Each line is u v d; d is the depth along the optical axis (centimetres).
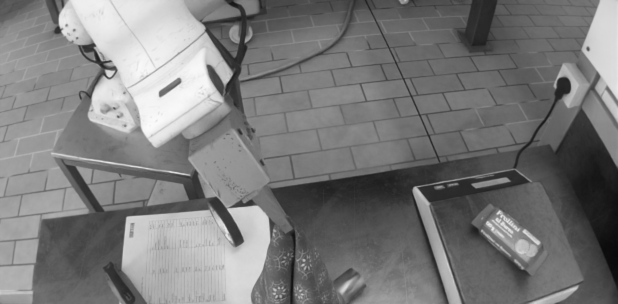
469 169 94.9
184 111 31.8
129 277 80.8
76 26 76.9
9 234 169.3
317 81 221.7
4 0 305.7
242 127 41.6
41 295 77.3
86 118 109.9
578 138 94.4
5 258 161.8
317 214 89.2
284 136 200.4
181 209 90.3
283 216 45.5
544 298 69.2
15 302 100.6
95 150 103.1
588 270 78.2
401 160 191.1
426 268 81.3
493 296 68.1
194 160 36.3
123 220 88.7
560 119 100.0
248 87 220.2
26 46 256.3
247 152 37.0
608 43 74.9
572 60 234.4
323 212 89.4
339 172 188.0
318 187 93.1
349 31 246.7
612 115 81.7
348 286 75.1
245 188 38.2
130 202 180.3
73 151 103.1
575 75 86.9
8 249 164.6
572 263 70.5
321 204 90.6
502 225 70.0
